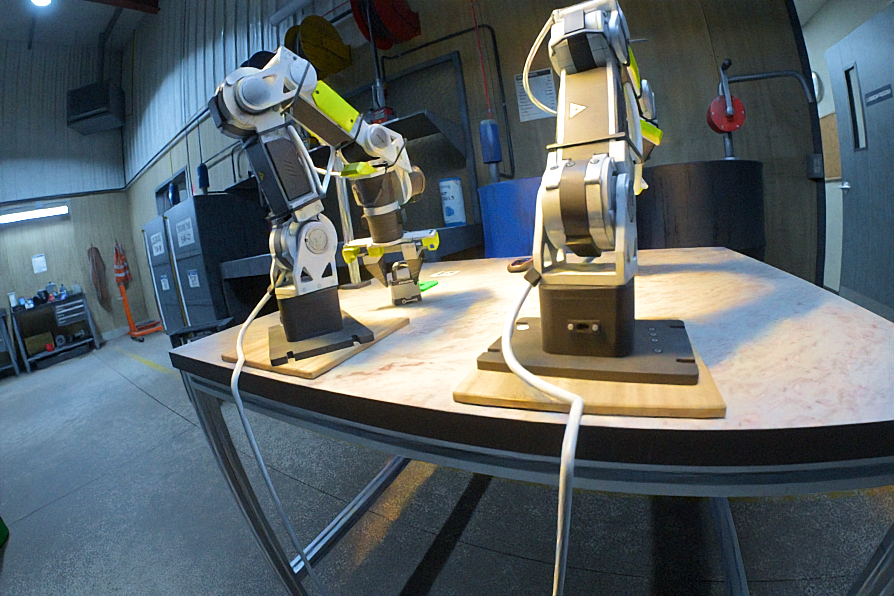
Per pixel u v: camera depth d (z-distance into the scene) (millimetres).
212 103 331
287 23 2354
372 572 844
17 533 699
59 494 1006
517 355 294
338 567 863
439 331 452
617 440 201
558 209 267
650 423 194
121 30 3697
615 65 300
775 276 459
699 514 818
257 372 375
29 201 3253
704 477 193
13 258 3080
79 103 3380
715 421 177
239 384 396
